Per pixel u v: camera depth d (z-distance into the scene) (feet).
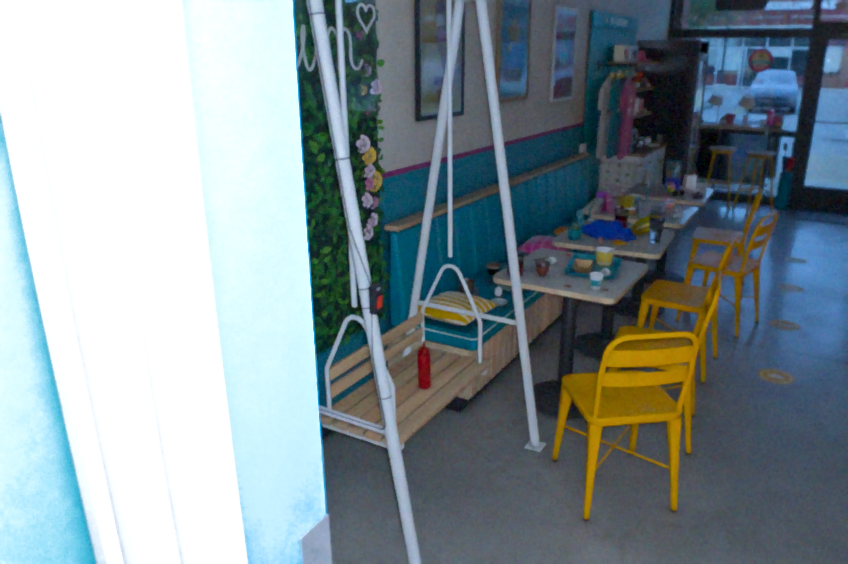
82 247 1.328
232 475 1.632
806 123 25.673
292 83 1.646
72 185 1.285
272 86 1.589
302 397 1.891
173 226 1.358
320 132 9.102
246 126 1.538
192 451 1.504
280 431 1.829
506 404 11.520
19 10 1.218
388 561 7.906
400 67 10.727
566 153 18.508
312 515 2.028
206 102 1.426
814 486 9.173
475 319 11.438
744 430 10.613
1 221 1.326
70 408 1.474
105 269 1.306
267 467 1.805
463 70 12.418
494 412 11.263
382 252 10.747
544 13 15.541
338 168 6.196
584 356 13.350
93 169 1.232
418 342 11.304
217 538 1.621
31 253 1.369
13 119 1.261
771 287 17.263
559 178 17.408
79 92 1.188
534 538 8.269
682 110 22.694
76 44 1.156
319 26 5.895
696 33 26.769
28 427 1.446
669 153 23.330
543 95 16.313
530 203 15.799
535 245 14.825
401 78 10.804
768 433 10.515
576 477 9.480
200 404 1.502
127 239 1.312
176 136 1.327
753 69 26.194
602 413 8.388
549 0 15.679
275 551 1.896
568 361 11.251
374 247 10.625
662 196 16.618
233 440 1.672
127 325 1.345
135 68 1.222
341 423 8.058
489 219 13.933
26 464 1.455
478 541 8.229
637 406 8.558
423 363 8.729
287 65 1.621
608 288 9.980
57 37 1.178
